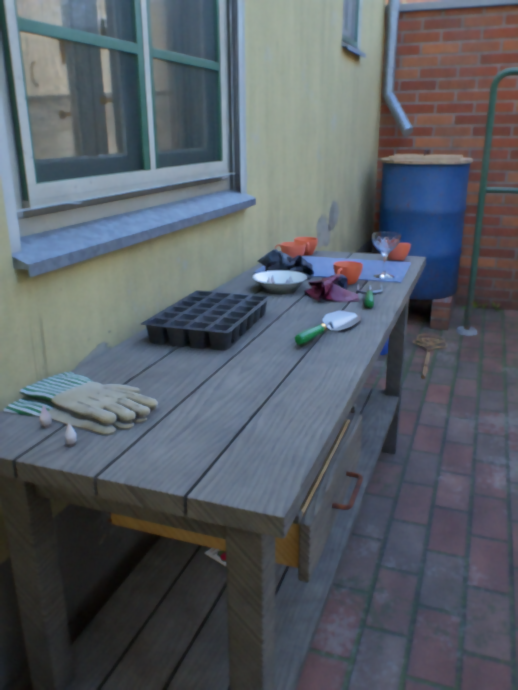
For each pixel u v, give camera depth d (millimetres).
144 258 1570
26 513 1034
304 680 1520
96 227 1397
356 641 1634
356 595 1796
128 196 1562
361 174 4079
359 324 1564
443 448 2617
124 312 1509
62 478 907
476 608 1743
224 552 1571
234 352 1375
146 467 909
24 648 1283
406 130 4209
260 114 2226
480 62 4153
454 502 2238
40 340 1226
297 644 1294
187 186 1862
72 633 1446
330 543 1609
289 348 1397
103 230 1396
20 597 1112
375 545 2011
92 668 1240
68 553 1396
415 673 1536
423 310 4600
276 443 975
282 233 2621
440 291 4132
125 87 1482
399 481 2375
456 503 2232
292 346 1410
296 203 2765
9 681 1249
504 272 4521
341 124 3403
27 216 1232
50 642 1131
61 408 1092
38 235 1248
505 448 2612
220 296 1681
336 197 3480
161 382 1214
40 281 1207
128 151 1525
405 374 3407
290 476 882
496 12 4031
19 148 1175
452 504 2227
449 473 2427
